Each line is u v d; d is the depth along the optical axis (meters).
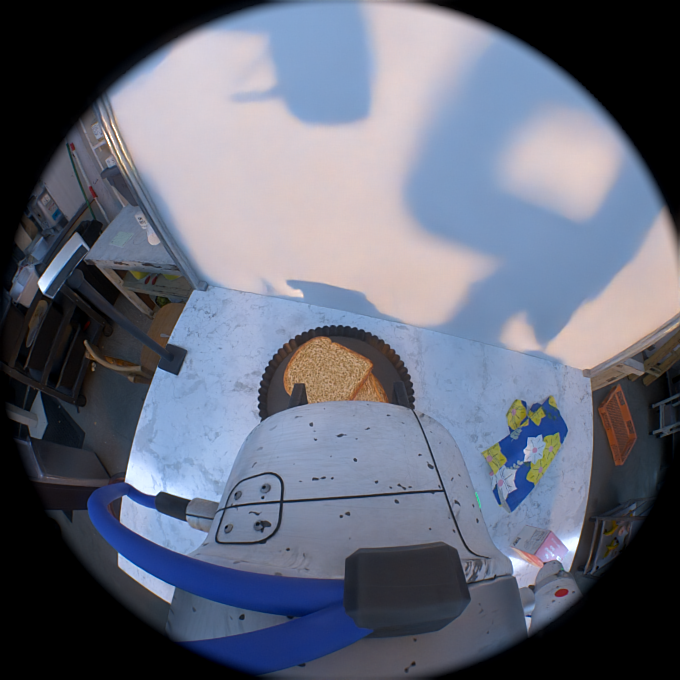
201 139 0.224
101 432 1.166
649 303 0.229
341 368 0.396
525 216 0.238
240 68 0.139
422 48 0.108
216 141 0.229
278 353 0.474
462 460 0.063
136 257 0.794
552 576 0.167
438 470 0.053
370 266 0.405
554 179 0.178
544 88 0.095
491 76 0.112
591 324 0.351
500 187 0.219
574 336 0.402
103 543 0.796
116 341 1.462
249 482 0.052
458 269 0.359
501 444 0.433
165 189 0.303
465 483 0.054
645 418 1.264
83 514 0.850
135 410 1.269
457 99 0.148
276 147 0.238
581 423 0.445
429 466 0.053
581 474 0.389
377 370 0.495
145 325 1.528
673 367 1.338
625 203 0.142
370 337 0.501
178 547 0.319
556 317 0.376
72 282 0.196
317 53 0.128
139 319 1.547
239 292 0.563
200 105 0.177
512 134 0.158
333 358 0.403
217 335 0.516
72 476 0.692
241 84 0.158
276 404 0.461
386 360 0.504
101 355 0.659
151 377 0.653
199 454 0.410
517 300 0.376
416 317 0.507
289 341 0.484
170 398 0.452
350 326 0.534
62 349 1.160
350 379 0.388
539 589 0.162
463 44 0.091
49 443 0.672
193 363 0.487
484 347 0.525
